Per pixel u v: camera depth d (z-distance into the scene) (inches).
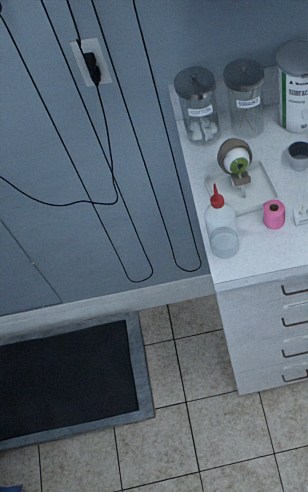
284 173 54.19
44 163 58.76
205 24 49.14
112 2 45.54
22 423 79.54
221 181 53.59
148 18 47.44
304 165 53.43
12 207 63.33
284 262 49.92
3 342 85.00
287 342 66.15
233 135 56.26
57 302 82.67
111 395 81.27
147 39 49.11
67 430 79.21
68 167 60.02
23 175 59.54
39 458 79.47
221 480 78.05
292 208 52.43
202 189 53.40
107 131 53.02
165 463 79.07
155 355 86.05
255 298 54.64
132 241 73.98
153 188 65.98
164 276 83.23
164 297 87.61
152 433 80.90
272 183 52.56
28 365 83.28
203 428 81.19
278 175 54.09
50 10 44.94
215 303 89.85
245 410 82.31
